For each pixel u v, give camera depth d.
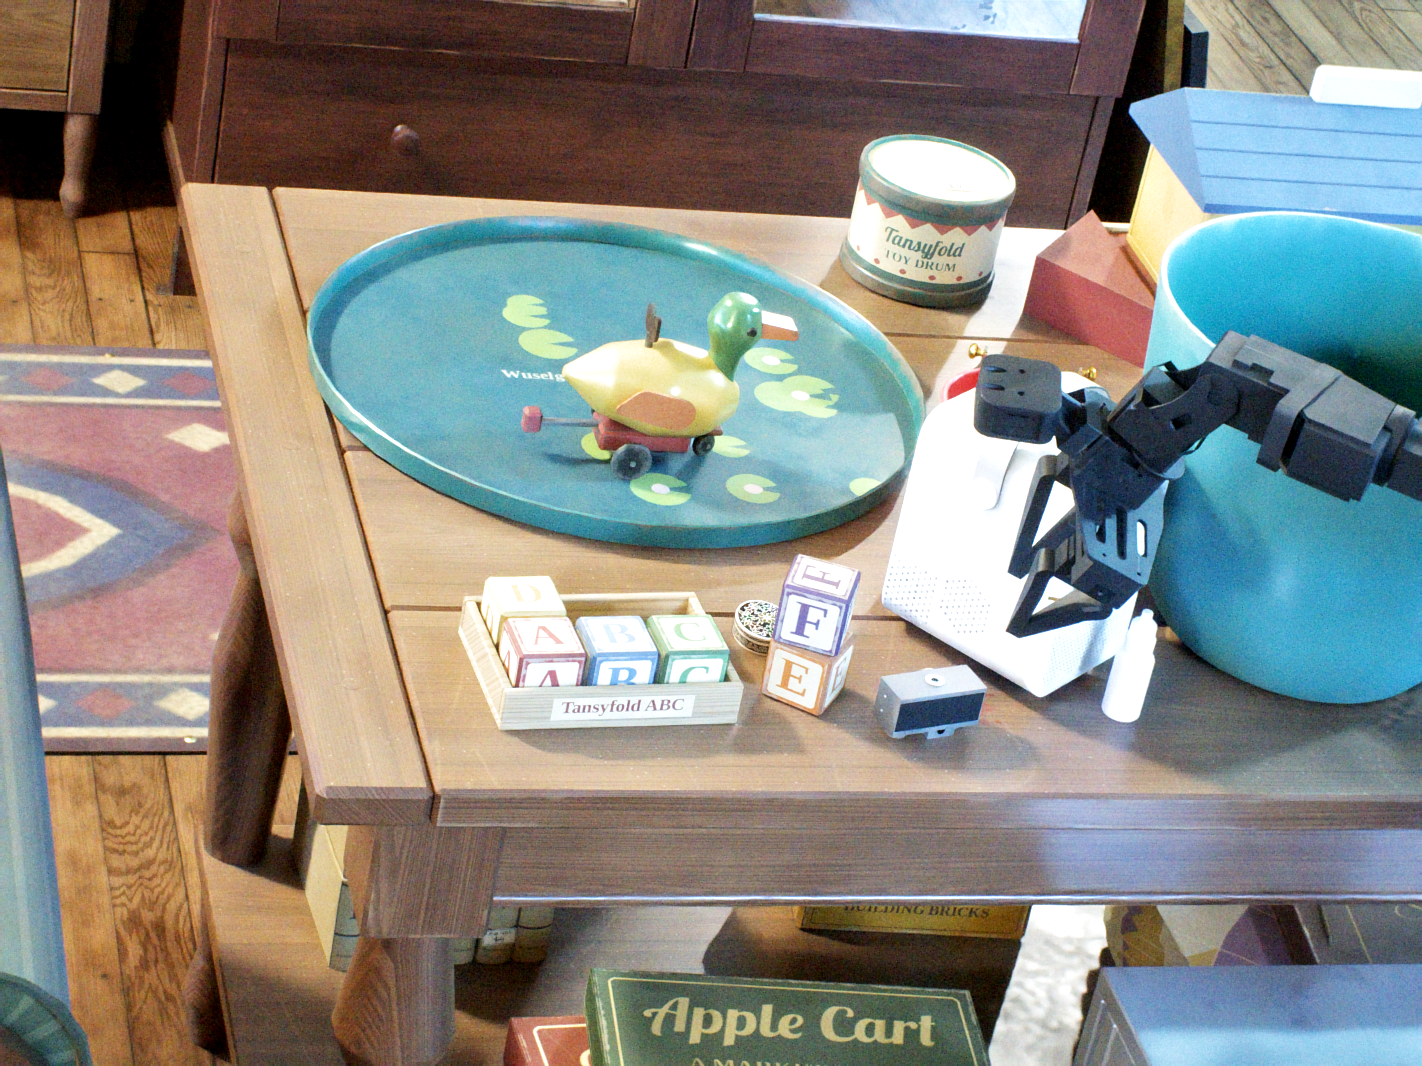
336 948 2.774
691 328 2.593
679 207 4.206
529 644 2.110
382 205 2.687
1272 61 5.348
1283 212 2.370
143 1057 2.959
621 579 2.284
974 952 2.951
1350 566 2.188
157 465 3.768
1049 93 4.237
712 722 2.157
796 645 2.169
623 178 4.168
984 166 2.731
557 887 2.179
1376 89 2.677
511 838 2.150
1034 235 2.846
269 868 2.881
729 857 2.198
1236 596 2.236
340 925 2.763
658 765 2.110
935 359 2.628
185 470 3.769
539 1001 2.795
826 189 4.239
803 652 2.170
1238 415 1.985
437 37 3.991
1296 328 2.413
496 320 2.550
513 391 2.464
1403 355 2.411
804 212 4.249
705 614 2.212
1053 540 2.134
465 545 2.287
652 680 2.137
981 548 2.210
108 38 4.549
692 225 2.752
